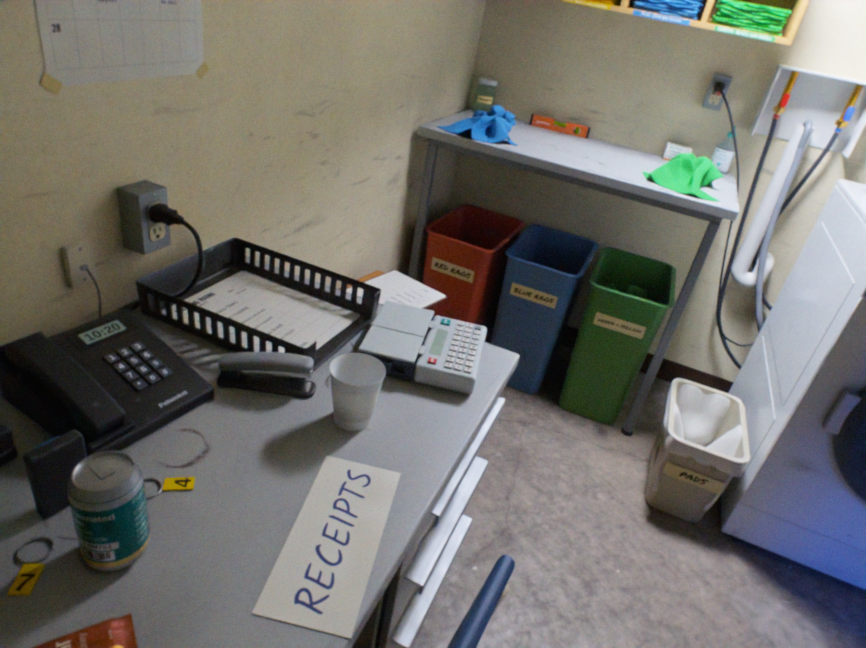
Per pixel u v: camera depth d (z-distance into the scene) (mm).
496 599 594
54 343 817
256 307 1105
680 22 1791
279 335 1039
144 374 837
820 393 1520
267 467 781
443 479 815
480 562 1604
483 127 1998
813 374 1514
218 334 981
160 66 977
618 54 2113
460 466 938
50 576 608
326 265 1741
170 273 1072
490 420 1049
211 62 1077
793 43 1908
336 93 1488
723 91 1996
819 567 1730
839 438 1514
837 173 2009
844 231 1665
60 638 543
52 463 638
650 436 2206
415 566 954
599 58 2142
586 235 2431
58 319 958
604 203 2350
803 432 1579
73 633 549
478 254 2103
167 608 599
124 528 591
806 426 1570
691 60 2035
